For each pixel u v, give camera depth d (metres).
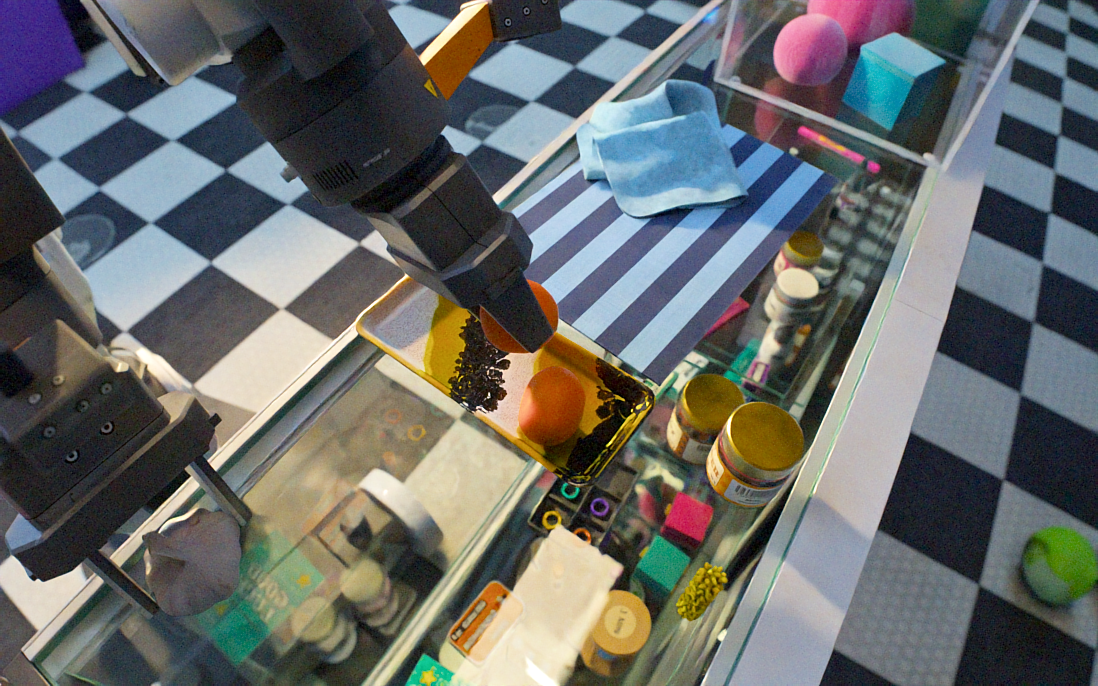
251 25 0.270
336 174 0.311
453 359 0.480
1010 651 1.257
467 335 0.494
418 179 0.332
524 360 0.482
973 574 1.359
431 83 0.327
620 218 0.586
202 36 0.269
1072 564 1.220
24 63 2.220
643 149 0.613
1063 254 2.011
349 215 1.950
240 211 1.943
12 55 2.166
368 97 0.296
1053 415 1.623
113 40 0.434
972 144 0.694
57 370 0.217
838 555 0.407
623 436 0.435
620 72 2.504
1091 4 3.397
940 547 1.396
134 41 0.268
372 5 0.296
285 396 0.459
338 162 0.307
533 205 0.591
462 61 0.345
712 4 0.857
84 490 0.303
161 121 2.214
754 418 0.401
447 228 0.337
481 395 0.461
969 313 1.827
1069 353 1.755
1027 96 2.622
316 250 1.856
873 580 1.348
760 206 0.605
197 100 2.296
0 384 0.203
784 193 0.618
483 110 2.308
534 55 2.552
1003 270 1.945
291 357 1.628
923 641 1.271
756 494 0.404
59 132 2.170
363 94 0.294
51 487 0.291
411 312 0.505
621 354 0.494
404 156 0.313
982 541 1.406
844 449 0.454
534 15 0.350
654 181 0.607
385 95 0.300
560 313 0.515
